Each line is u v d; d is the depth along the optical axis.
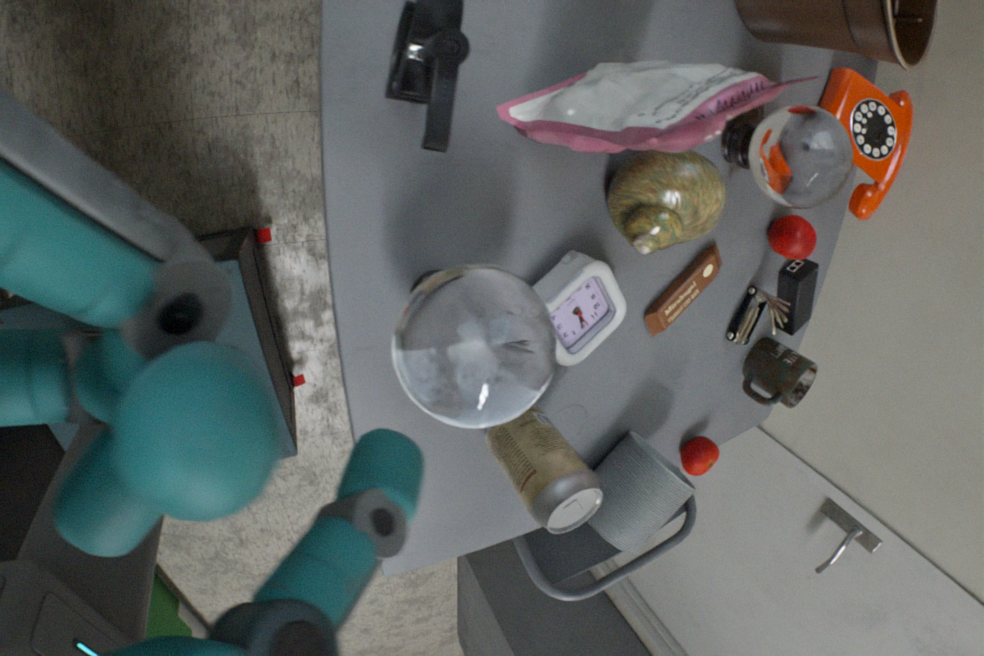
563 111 0.236
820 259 0.588
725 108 0.171
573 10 0.262
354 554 0.087
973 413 0.416
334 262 0.273
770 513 0.846
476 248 0.316
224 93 0.720
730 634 0.943
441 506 0.430
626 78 0.223
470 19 0.239
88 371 0.066
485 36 0.248
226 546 1.203
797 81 0.165
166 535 1.079
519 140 0.292
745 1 0.299
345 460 1.263
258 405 0.051
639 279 0.407
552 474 0.318
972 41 0.335
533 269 0.346
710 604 1.022
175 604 1.158
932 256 0.467
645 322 0.440
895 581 0.547
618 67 0.256
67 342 0.068
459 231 0.304
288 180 0.861
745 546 0.914
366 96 0.236
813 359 0.691
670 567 1.185
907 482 0.514
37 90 0.523
